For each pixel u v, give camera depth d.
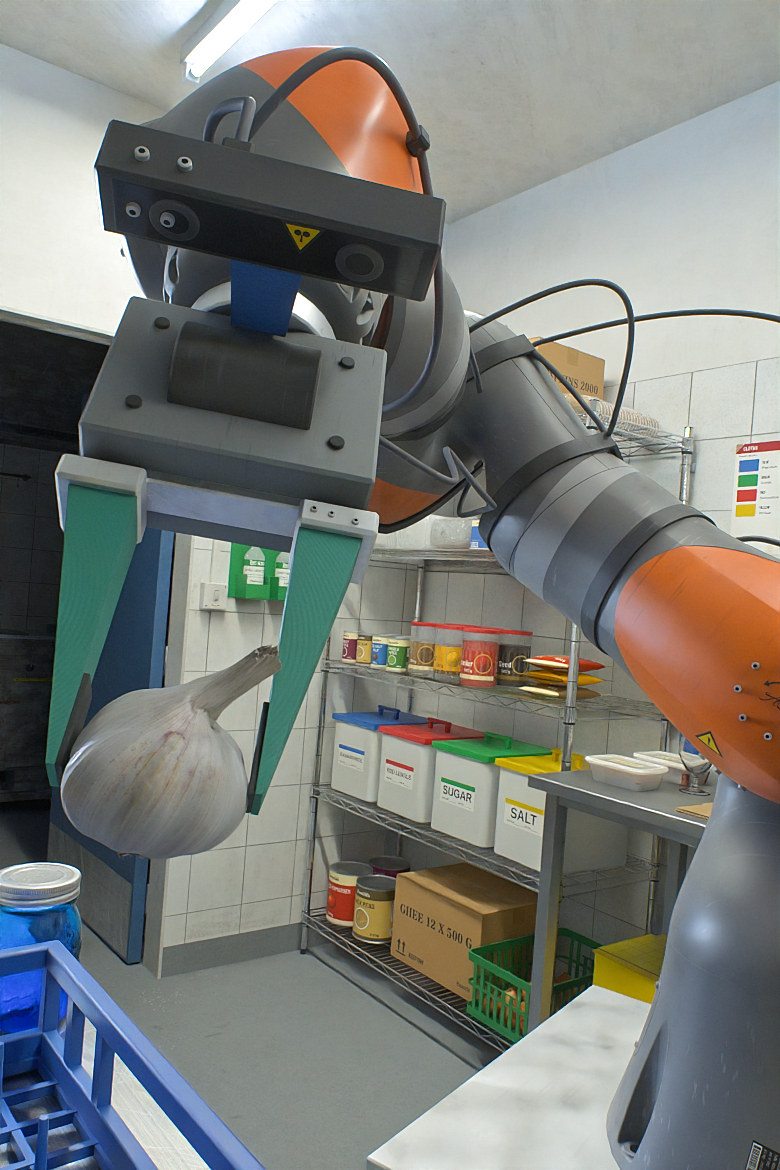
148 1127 0.659
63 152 2.621
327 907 3.148
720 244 2.513
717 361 2.497
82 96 2.646
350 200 0.325
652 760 2.195
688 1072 0.633
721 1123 0.607
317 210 0.320
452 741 2.760
